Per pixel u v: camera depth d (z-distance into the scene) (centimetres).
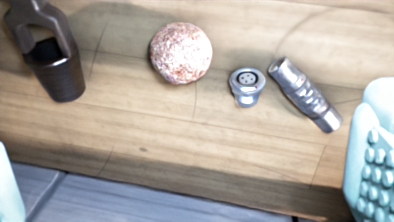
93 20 19.4
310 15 16.7
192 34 16.3
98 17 19.2
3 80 23.8
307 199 24.7
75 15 19.5
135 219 29.5
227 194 26.3
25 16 17.4
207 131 22.8
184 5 17.7
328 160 22.1
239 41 18.3
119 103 22.9
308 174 23.2
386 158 5.9
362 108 6.9
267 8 16.9
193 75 17.0
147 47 19.8
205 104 21.4
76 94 20.8
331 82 18.7
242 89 17.8
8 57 22.5
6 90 24.4
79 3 19.0
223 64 19.4
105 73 21.6
